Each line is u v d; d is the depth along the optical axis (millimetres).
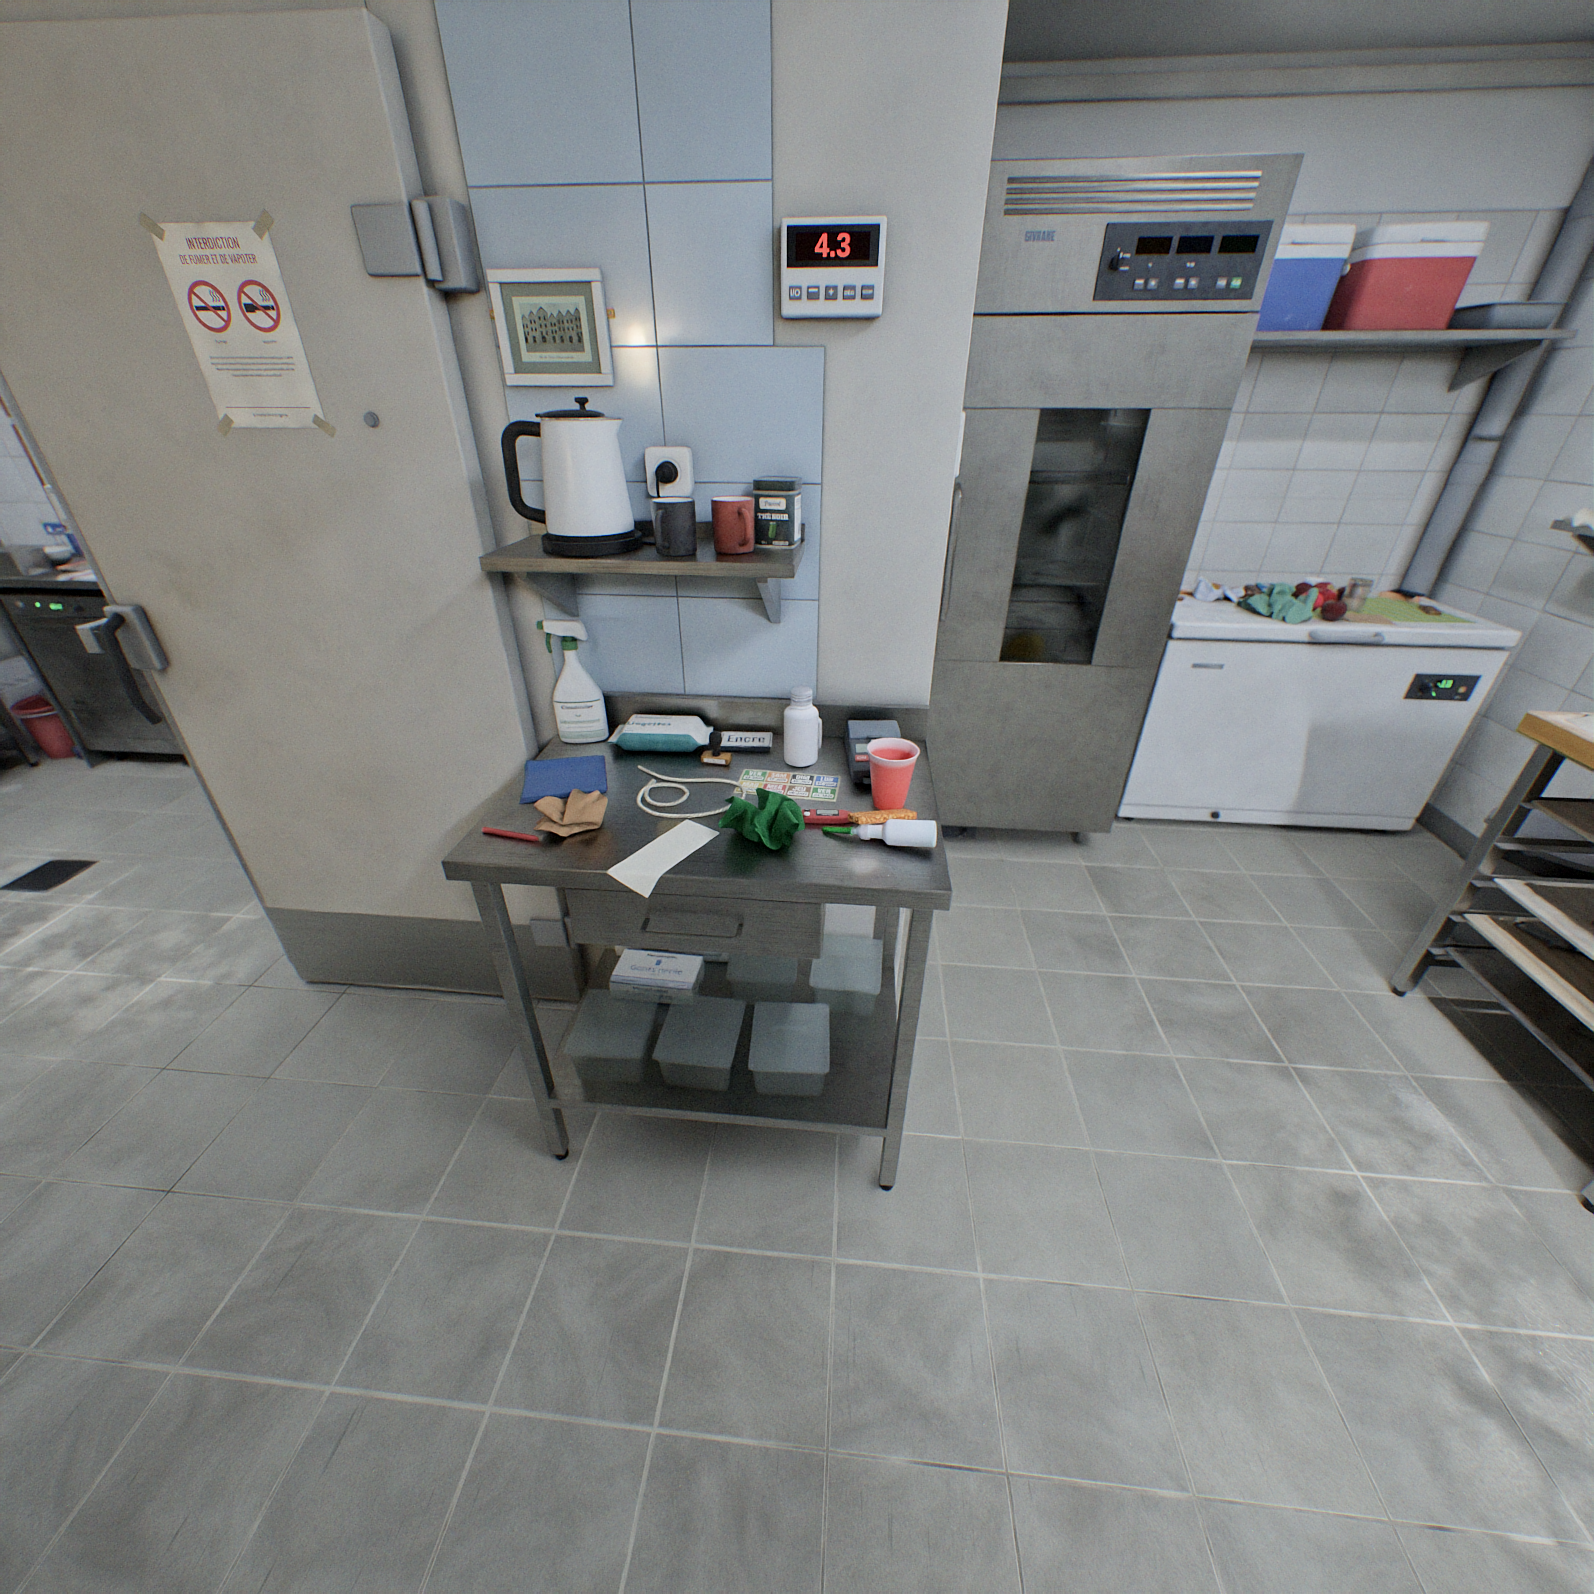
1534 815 2096
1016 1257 1419
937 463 1271
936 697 2377
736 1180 1557
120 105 1058
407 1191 1534
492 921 1223
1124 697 2314
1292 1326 1314
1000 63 1000
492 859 1130
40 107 1068
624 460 1314
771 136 1060
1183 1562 1047
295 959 2022
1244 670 2496
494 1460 1145
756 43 1009
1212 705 2573
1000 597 2186
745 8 991
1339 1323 1319
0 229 1156
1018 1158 1604
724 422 1265
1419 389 2585
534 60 1040
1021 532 2863
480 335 1236
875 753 1271
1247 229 1692
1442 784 2773
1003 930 2295
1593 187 2207
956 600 2203
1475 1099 1743
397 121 1056
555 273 1161
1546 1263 1411
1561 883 1784
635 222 1128
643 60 1029
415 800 1685
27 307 1213
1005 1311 1335
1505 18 1986
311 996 2034
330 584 1422
